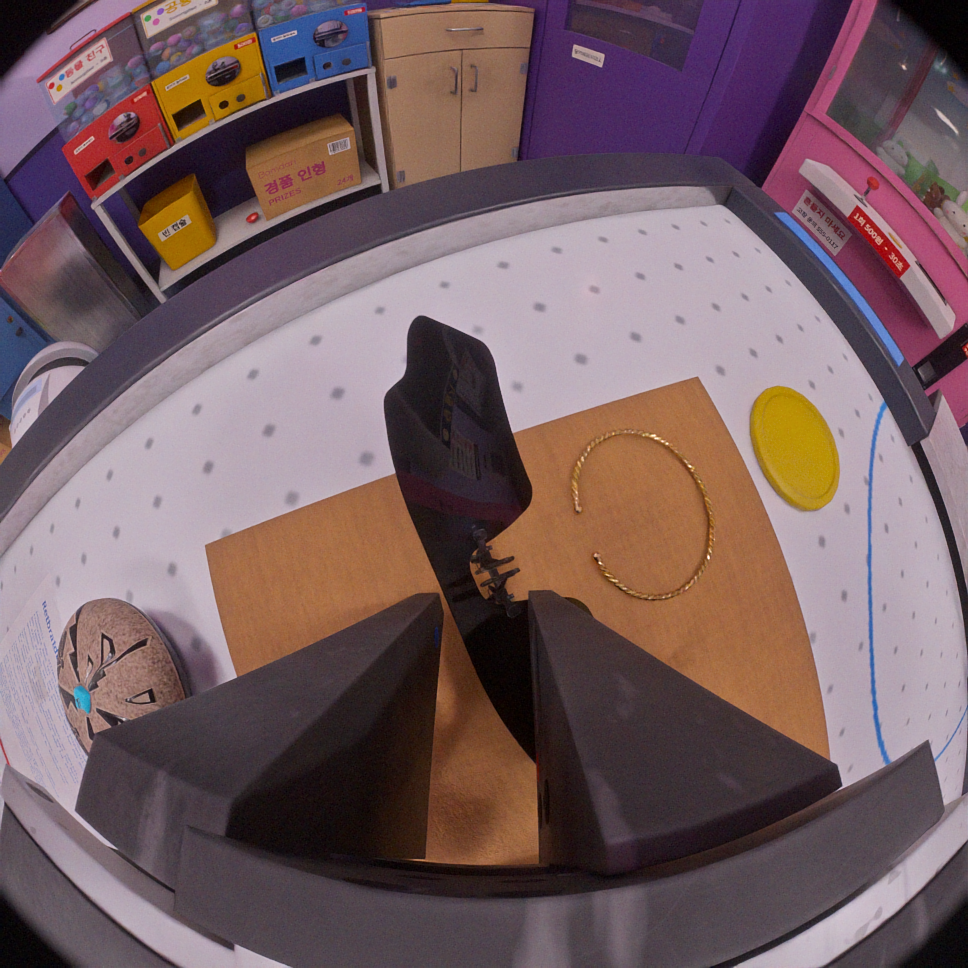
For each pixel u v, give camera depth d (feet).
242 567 0.406
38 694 0.304
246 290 0.459
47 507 0.414
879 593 0.435
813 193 1.861
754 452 0.491
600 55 1.958
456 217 0.514
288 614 0.395
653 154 0.641
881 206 1.323
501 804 0.342
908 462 0.520
